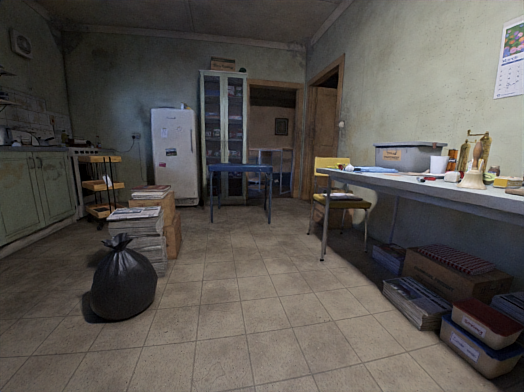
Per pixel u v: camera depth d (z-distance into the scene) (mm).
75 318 984
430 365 771
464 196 583
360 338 911
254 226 2380
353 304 1133
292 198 3950
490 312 777
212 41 3185
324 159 1986
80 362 767
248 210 3054
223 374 752
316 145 3607
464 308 806
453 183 768
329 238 2062
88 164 2492
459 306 821
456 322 832
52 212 1986
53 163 2009
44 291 1166
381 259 1562
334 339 909
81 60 2917
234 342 892
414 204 1611
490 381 689
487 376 697
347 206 1667
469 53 1177
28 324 925
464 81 1219
